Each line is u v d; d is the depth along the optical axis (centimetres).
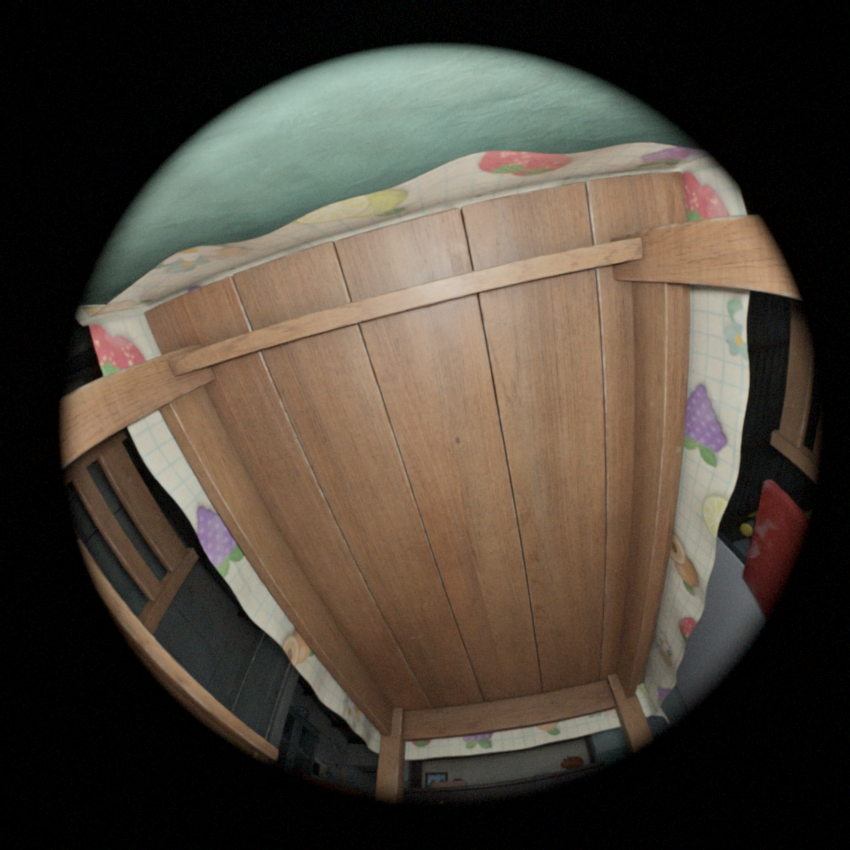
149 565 229.7
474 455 50.7
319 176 30.8
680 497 55.3
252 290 40.6
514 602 64.5
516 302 41.8
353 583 61.8
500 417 48.3
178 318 41.7
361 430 48.8
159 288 36.0
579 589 63.4
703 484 48.4
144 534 65.3
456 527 56.4
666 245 28.5
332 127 22.1
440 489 53.2
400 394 46.6
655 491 46.1
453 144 31.2
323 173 30.4
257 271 39.7
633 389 46.6
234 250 33.7
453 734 75.9
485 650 71.3
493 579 61.7
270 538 53.3
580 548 58.8
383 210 33.9
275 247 37.0
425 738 76.7
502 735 81.3
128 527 222.6
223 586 304.3
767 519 68.9
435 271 40.2
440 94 20.9
